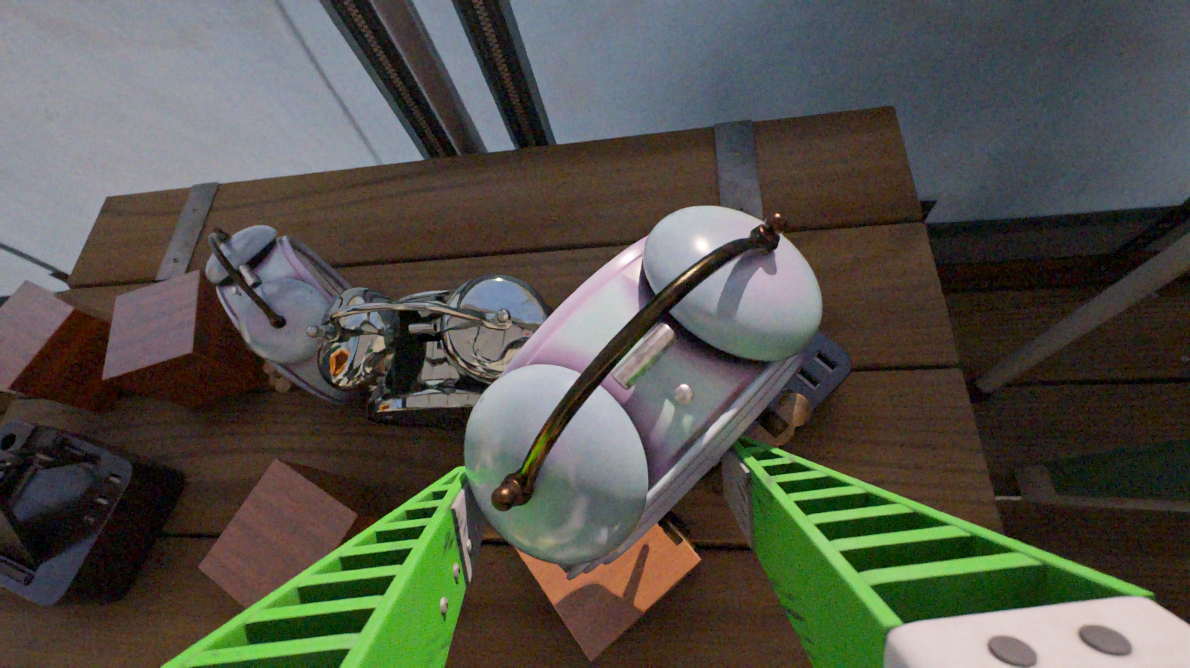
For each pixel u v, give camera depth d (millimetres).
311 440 392
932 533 86
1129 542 637
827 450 324
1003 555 78
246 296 310
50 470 384
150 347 364
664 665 296
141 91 513
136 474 362
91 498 357
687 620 303
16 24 450
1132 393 697
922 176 588
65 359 399
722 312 118
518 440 117
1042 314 756
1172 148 537
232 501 385
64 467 383
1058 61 451
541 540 120
